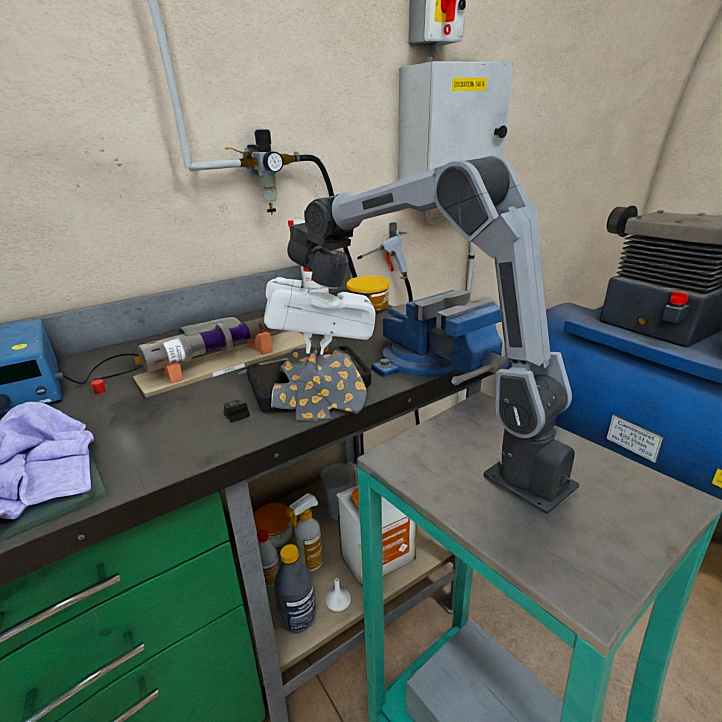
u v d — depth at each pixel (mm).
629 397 1530
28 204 994
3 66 922
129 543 739
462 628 1058
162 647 855
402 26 1300
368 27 1249
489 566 568
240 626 949
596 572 540
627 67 1865
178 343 954
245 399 911
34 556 632
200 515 795
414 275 1653
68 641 746
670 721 1225
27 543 621
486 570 577
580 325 1658
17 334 949
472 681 963
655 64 1946
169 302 1195
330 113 1274
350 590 1310
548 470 615
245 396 921
